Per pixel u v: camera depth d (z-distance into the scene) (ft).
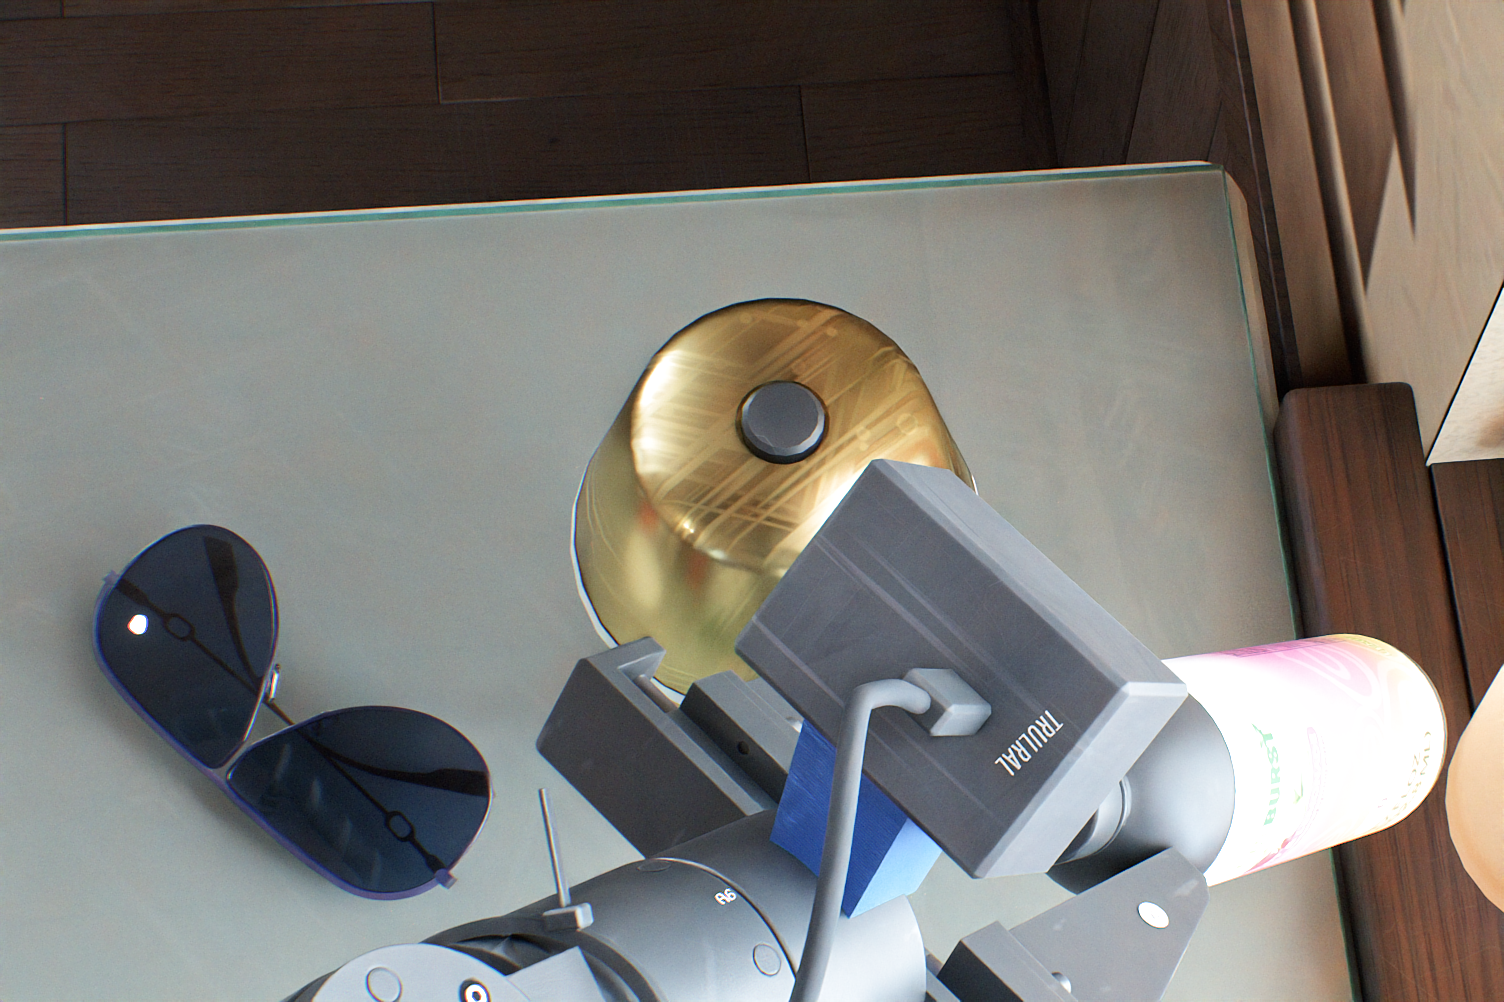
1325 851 3.568
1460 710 3.546
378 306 3.716
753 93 6.674
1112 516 3.699
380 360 3.690
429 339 3.706
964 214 3.830
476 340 3.711
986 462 3.710
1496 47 3.252
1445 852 3.482
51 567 3.561
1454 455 3.647
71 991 3.387
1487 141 3.310
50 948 3.402
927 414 2.887
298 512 3.611
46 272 3.694
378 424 3.660
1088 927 2.290
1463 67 3.379
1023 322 3.783
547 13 6.702
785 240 3.796
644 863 2.079
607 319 3.736
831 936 1.815
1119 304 3.803
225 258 3.721
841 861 1.825
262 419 3.650
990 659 1.995
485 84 6.625
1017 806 1.985
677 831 2.244
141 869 3.442
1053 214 3.841
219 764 3.421
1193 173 3.880
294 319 3.700
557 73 6.650
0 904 3.415
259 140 6.530
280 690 3.531
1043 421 3.737
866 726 1.864
